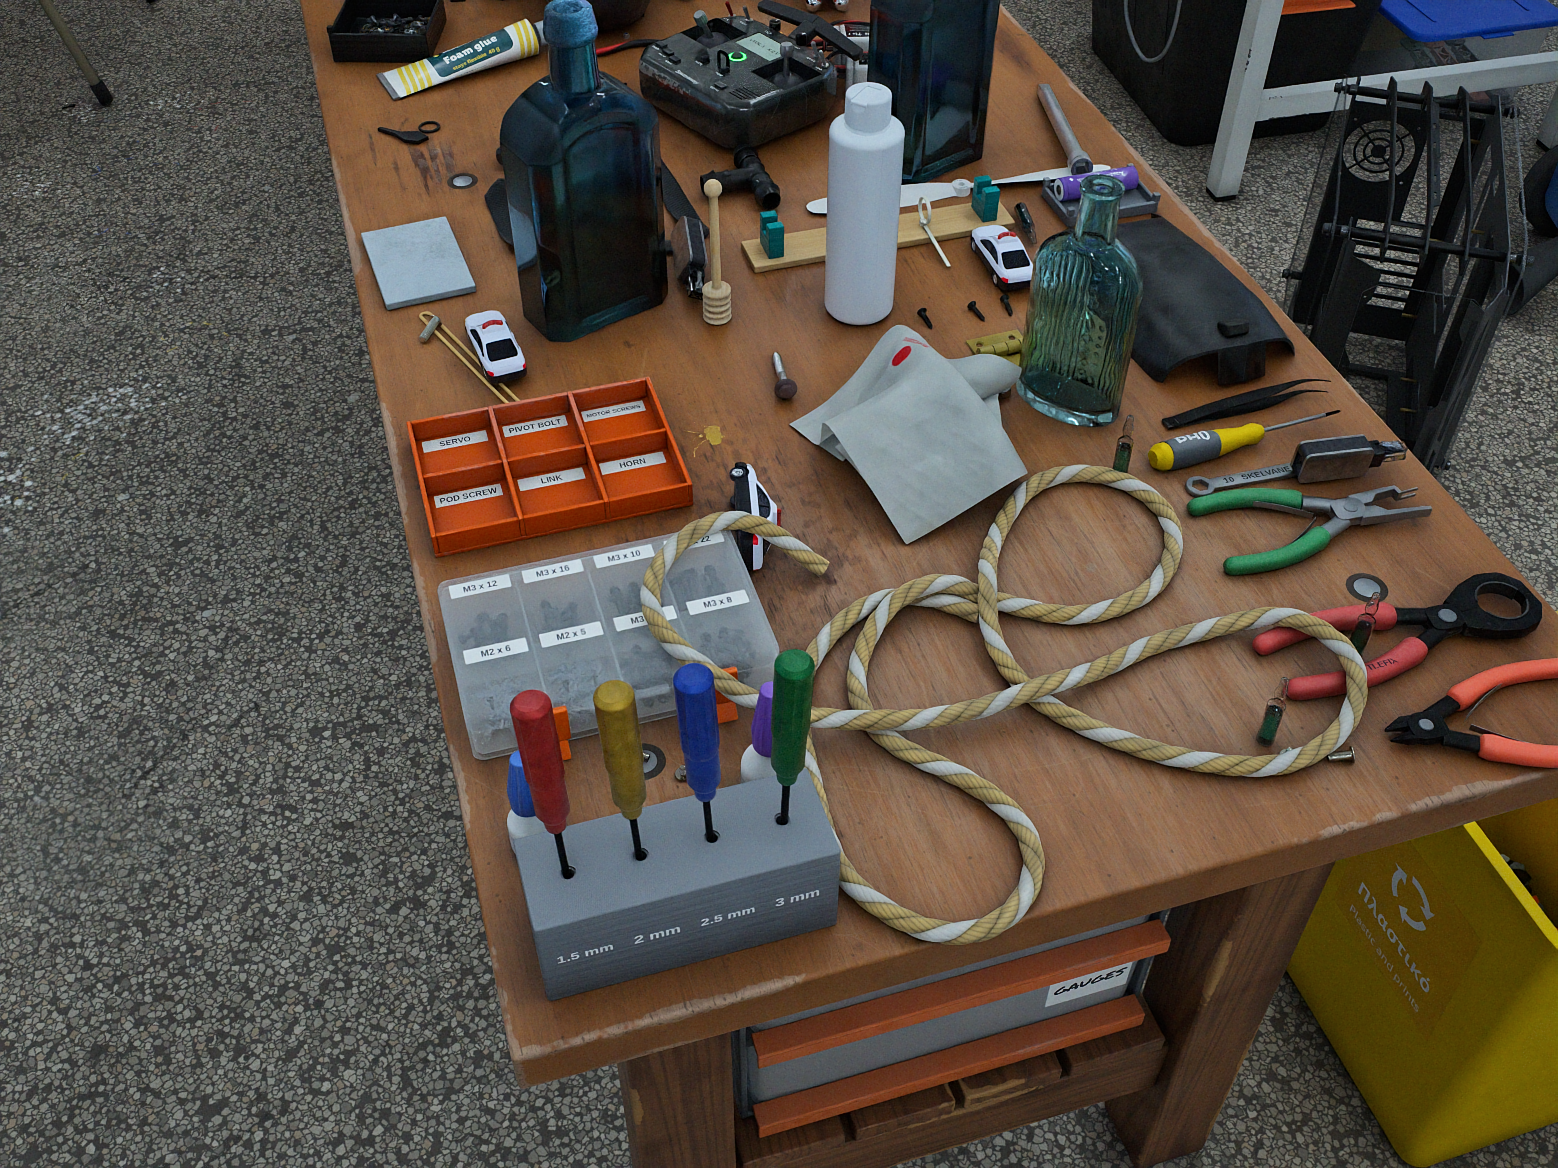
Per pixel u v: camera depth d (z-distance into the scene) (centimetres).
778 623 89.4
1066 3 307.0
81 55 270.4
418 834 165.8
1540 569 194.5
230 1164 140.1
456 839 165.4
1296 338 108.9
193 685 180.6
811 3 143.6
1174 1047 125.1
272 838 165.4
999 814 79.2
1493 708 85.0
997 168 125.0
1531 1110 136.1
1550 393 219.7
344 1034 149.3
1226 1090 132.3
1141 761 82.4
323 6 145.6
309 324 230.7
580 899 69.0
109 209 253.2
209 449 210.5
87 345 227.0
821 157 126.1
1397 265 242.3
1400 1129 138.6
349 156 126.2
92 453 209.9
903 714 81.9
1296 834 79.0
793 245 116.0
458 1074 146.4
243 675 181.7
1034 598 90.9
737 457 99.7
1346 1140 141.8
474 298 112.1
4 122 273.5
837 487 97.7
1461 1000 123.5
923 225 117.7
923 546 94.0
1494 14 266.3
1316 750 81.3
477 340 105.3
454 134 128.7
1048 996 119.4
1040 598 90.9
